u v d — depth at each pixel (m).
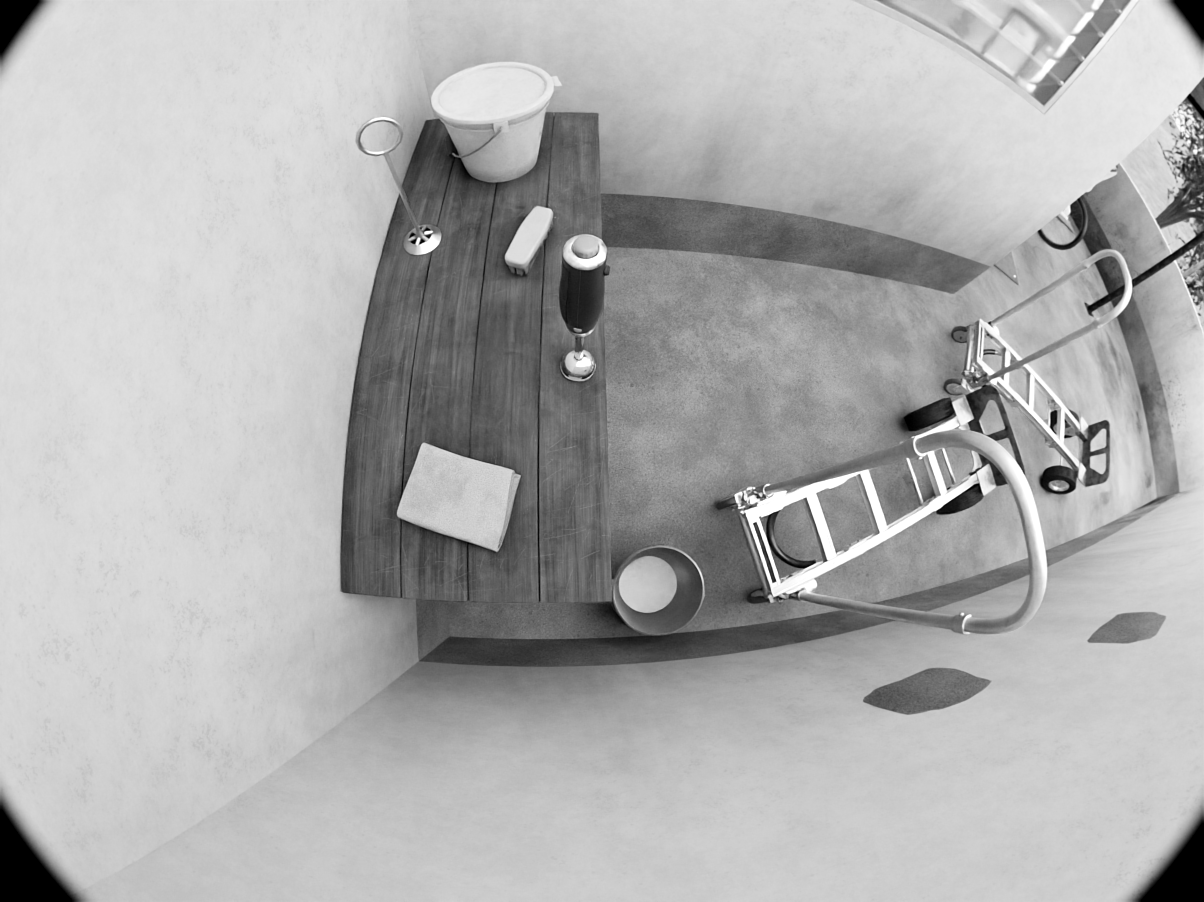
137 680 0.206
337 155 0.610
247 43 0.273
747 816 0.376
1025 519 0.448
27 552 0.110
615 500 1.585
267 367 0.511
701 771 0.510
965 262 1.720
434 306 0.855
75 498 0.179
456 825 0.362
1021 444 1.839
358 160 0.694
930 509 1.394
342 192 0.661
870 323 1.897
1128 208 1.878
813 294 1.900
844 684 0.766
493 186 0.949
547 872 0.290
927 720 0.500
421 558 0.731
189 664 0.292
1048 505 1.765
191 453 0.356
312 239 0.592
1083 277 2.484
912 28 0.647
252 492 0.475
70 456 0.176
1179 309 1.507
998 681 0.530
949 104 0.868
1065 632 0.588
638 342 1.749
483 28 0.795
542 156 0.987
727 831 0.351
